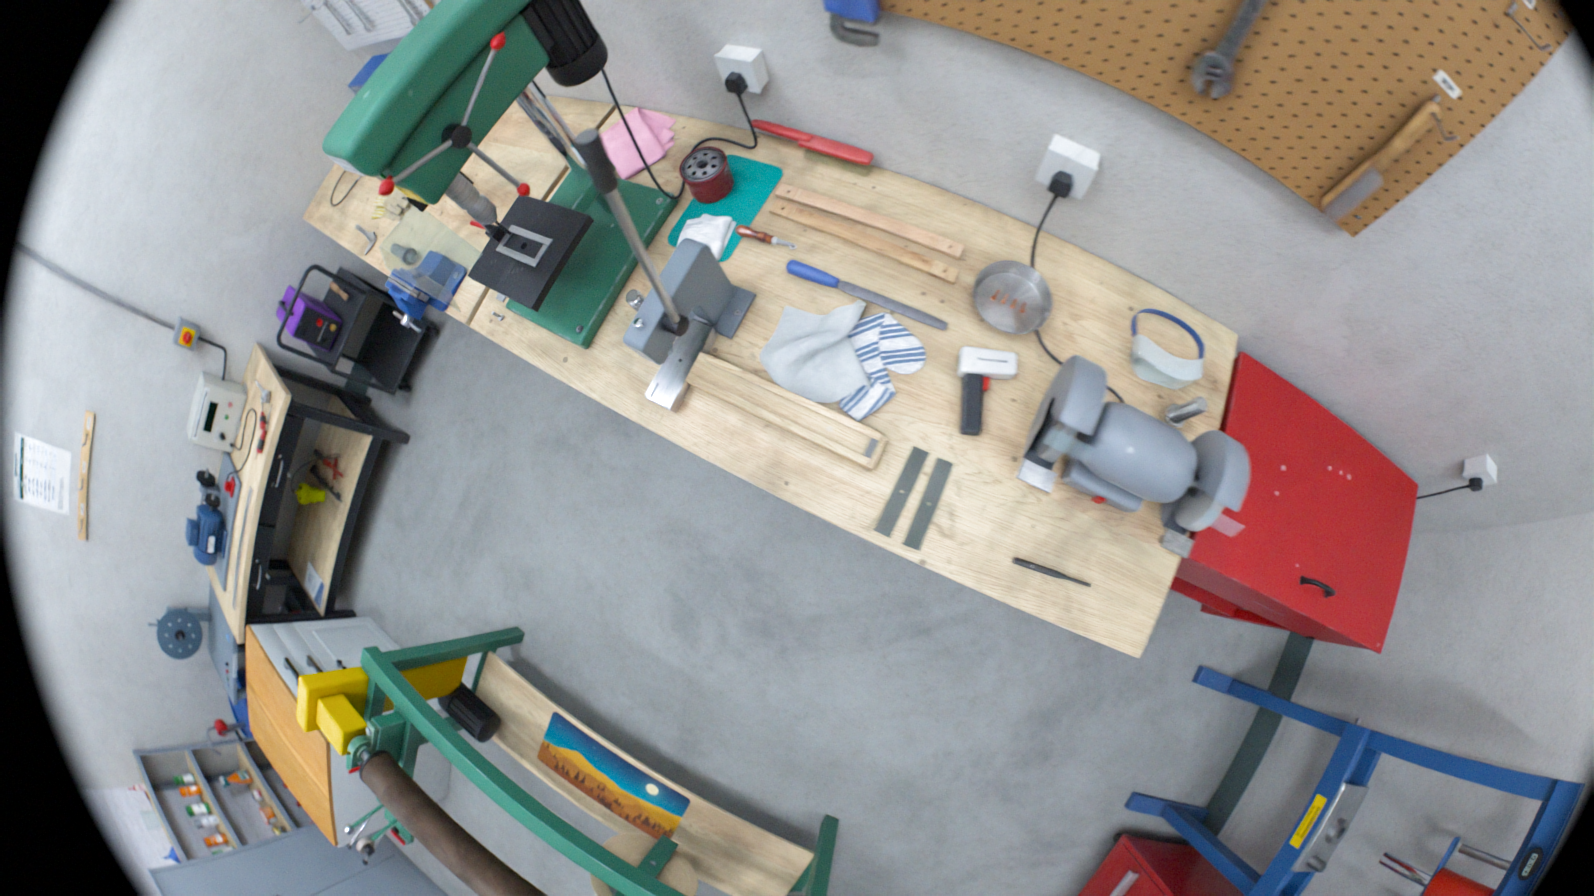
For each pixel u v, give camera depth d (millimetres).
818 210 991
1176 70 448
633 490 1794
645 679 1652
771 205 1003
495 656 1506
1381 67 232
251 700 948
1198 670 1469
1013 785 1470
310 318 1308
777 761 1560
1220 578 828
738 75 817
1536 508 389
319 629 1403
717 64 812
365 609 1791
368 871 1171
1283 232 580
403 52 395
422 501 1869
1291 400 818
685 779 1563
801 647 1639
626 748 1600
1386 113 273
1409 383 595
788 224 990
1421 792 455
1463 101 160
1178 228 733
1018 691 1545
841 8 566
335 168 1306
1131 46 456
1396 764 615
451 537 1822
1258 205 573
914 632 1620
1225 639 1491
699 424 921
